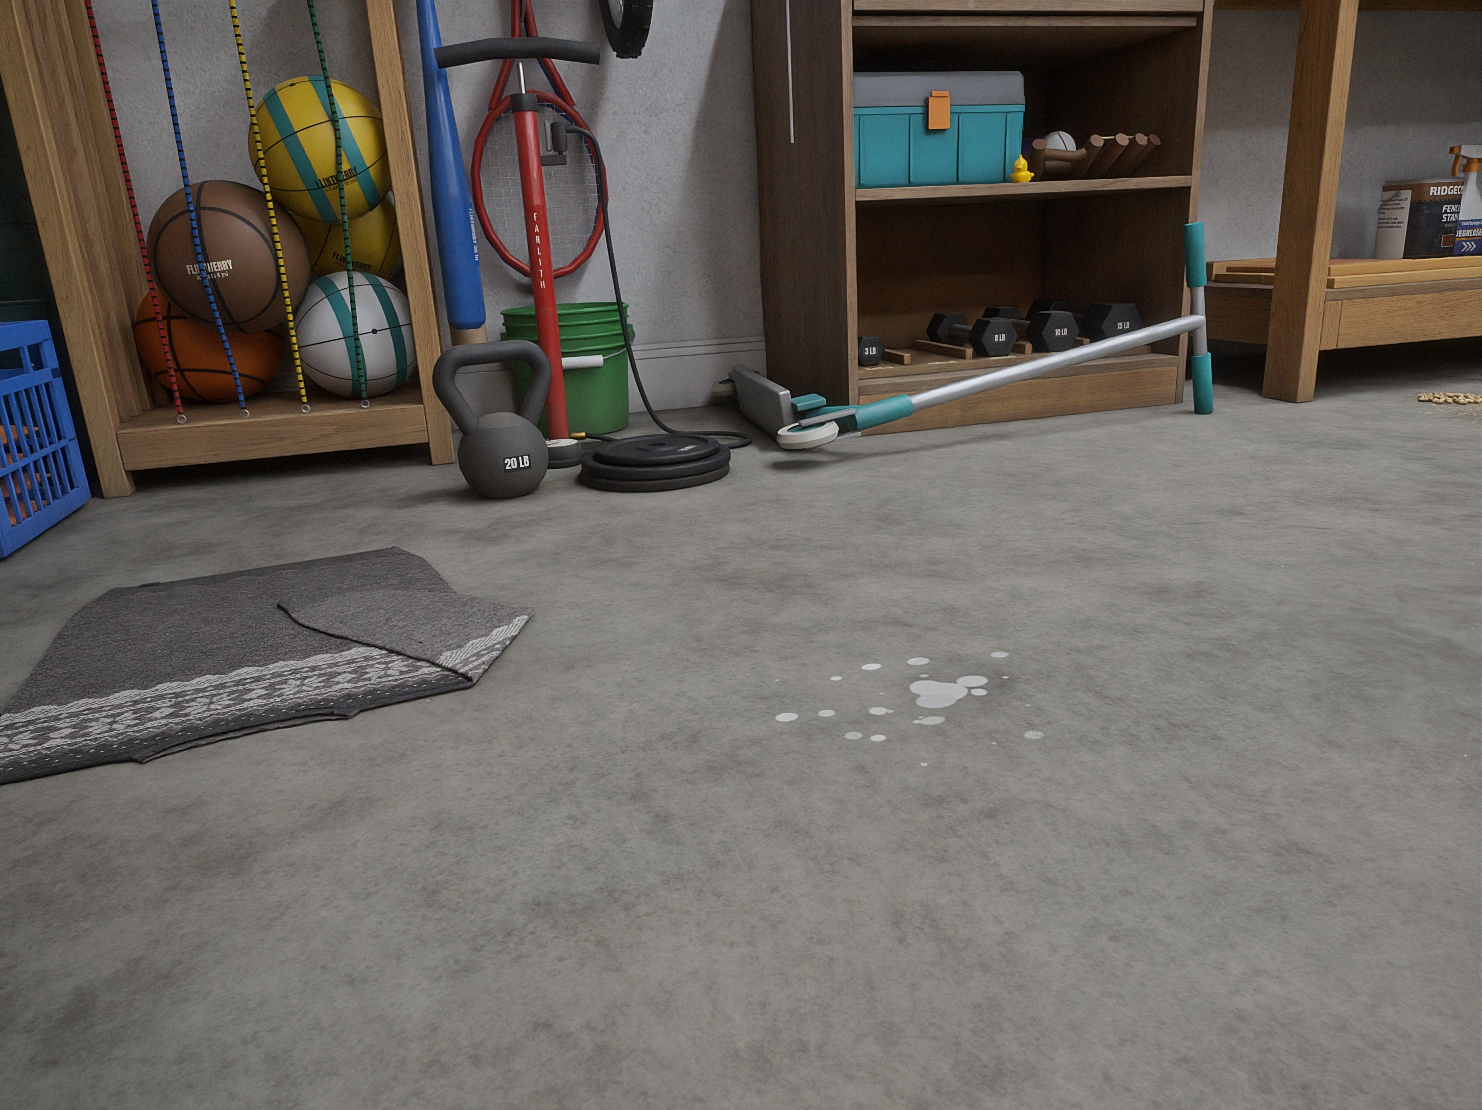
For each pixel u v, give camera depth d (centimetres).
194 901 57.4
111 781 71.5
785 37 184.4
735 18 202.9
